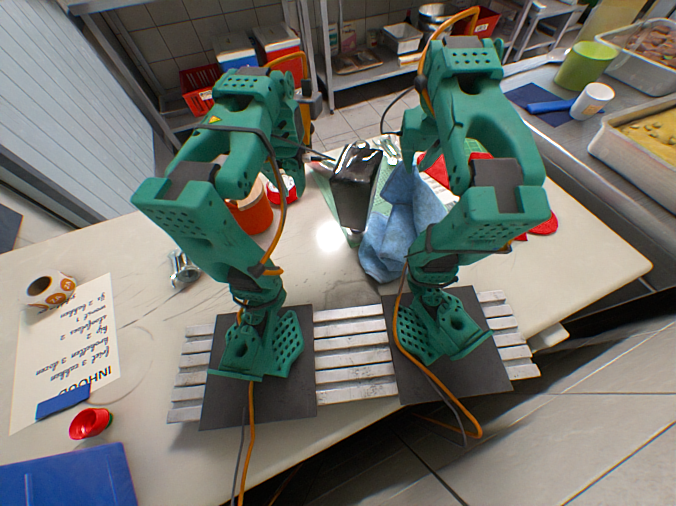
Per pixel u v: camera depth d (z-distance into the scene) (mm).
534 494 219
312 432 334
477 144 619
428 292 298
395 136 612
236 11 1916
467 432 320
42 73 821
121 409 353
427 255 228
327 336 357
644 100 643
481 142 199
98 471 280
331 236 495
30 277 431
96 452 291
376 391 320
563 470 230
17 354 395
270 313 311
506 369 328
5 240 596
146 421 345
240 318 343
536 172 163
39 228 696
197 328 368
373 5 2242
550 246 469
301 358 337
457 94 193
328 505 430
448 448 415
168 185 166
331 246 483
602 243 468
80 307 432
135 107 1441
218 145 212
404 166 383
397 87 2401
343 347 349
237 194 178
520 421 377
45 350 397
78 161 832
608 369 399
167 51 1935
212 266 231
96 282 456
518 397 485
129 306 432
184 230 177
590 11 2751
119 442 325
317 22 2176
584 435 265
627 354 419
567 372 483
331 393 320
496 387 313
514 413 419
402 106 2233
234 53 1698
